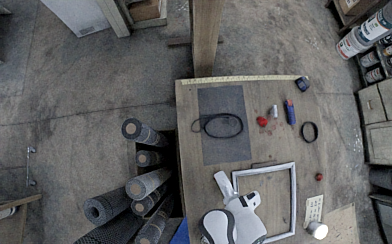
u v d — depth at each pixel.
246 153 0.791
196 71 1.045
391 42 1.480
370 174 1.610
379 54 1.522
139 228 1.510
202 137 0.800
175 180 1.559
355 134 1.708
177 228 1.524
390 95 1.293
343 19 1.793
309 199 0.763
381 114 1.389
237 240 0.474
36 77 1.732
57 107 1.674
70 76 1.736
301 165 0.790
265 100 0.835
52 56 1.783
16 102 1.671
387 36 1.469
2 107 1.656
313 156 0.798
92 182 1.564
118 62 1.766
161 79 1.741
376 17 1.297
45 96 1.692
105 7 1.269
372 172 1.595
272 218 0.748
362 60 1.750
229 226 0.430
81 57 1.777
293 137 0.811
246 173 0.776
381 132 1.400
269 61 1.804
